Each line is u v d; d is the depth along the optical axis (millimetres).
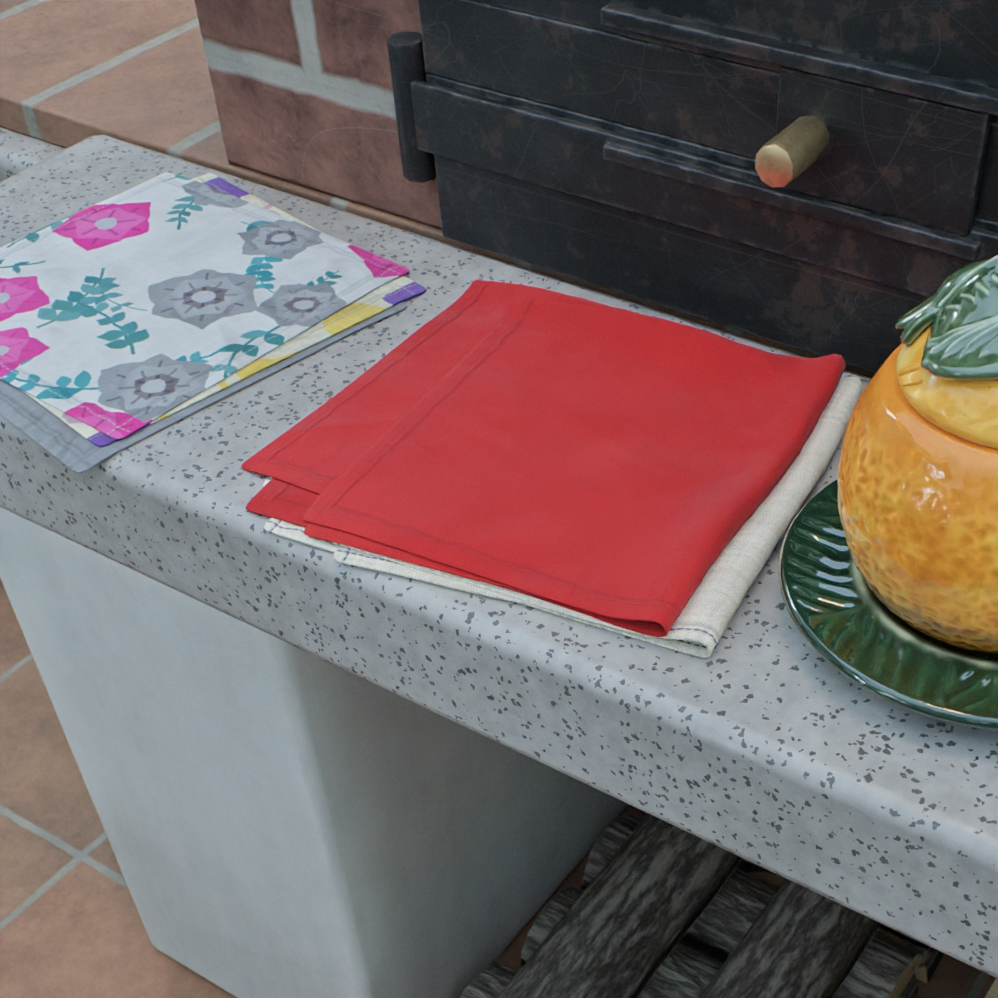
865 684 457
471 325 626
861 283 573
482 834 1372
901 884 463
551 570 508
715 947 1456
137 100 800
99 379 606
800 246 573
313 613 555
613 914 1369
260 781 1142
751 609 505
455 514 531
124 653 1132
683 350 591
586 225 630
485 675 518
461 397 582
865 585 488
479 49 603
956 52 496
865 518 447
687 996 1378
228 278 660
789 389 571
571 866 1587
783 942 1346
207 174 735
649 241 616
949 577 433
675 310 642
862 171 537
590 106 591
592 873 1502
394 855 1246
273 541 542
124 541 602
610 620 495
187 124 778
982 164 512
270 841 1203
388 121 668
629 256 627
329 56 663
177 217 701
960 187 520
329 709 1075
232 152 737
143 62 835
